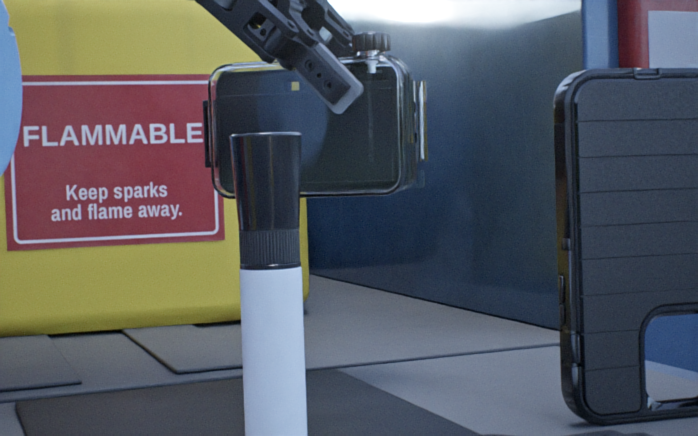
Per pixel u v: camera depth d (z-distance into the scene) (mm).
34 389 669
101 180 890
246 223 279
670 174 516
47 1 878
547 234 847
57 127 879
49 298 880
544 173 847
